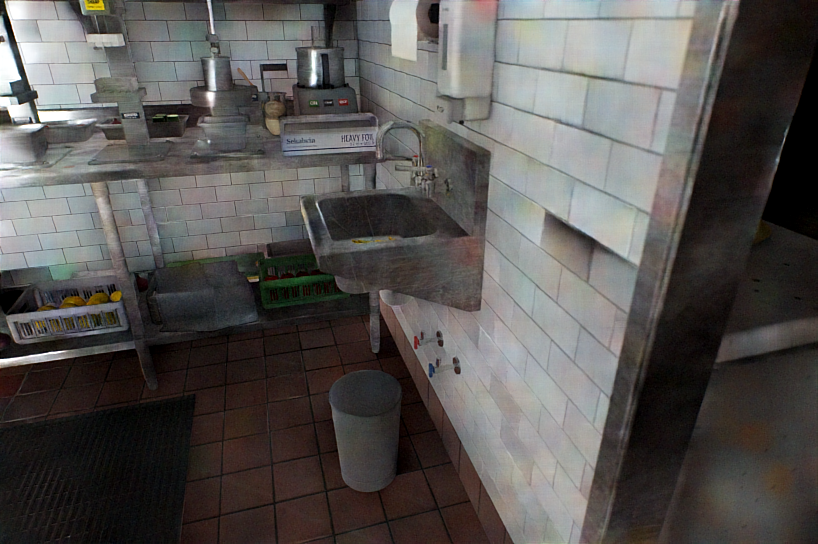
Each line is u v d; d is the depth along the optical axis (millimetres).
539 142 929
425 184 1263
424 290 1215
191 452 1746
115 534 1455
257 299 2215
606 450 824
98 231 2354
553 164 893
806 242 1198
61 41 2022
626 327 739
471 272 1232
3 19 1618
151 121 2140
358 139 1833
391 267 1164
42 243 2308
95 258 2400
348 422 1466
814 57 2144
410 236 1452
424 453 1744
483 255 1221
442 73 1089
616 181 740
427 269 1193
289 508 1545
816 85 2149
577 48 789
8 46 1647
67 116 2110
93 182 1633
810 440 1050
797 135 2264
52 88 2077
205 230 2490
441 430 1780
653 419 778
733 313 905
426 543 1441
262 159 1754
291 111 2348
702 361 753
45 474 1647
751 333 855
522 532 1218
